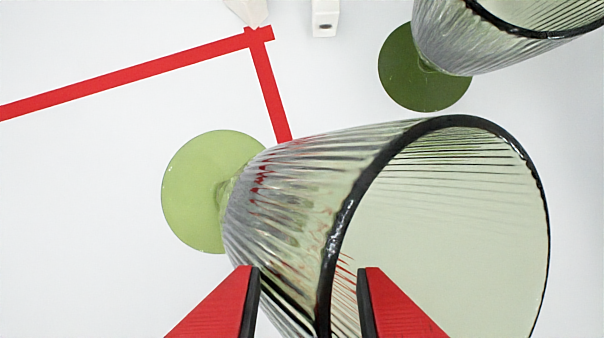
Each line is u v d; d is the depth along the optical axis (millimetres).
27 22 332
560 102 315
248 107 323
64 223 324
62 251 323
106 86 327
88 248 322
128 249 321
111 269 321
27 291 323
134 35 328
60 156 326
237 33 325
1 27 332
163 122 324
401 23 321
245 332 91
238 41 325
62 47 330
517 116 315
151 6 329
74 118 327
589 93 314
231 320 92
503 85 317
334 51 322
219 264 318
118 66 328
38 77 329
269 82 323
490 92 317
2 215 326
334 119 320
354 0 323
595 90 314
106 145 325
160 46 327
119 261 321
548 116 315
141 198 323
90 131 326
